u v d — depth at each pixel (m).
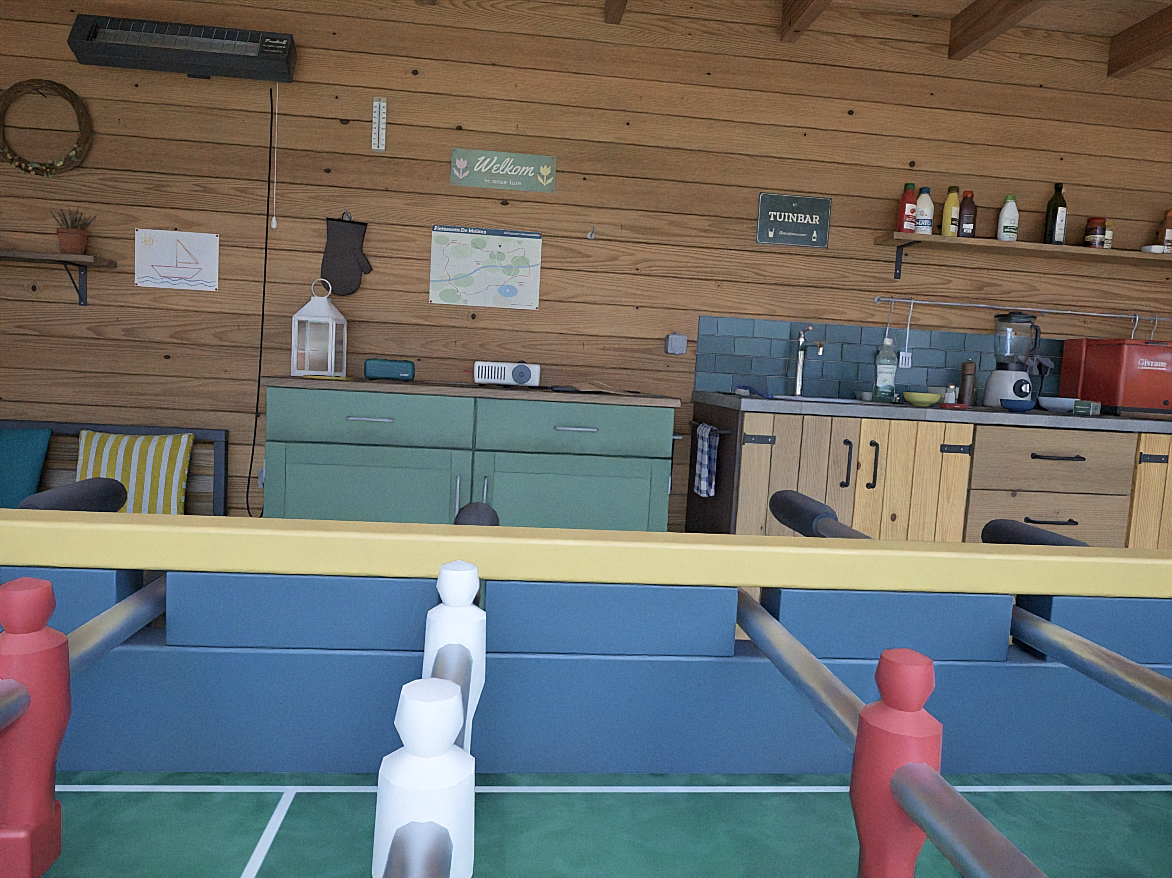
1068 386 3.249
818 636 0.411
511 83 3.020
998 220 3.267
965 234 3.160
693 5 3.062
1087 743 0.433
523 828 0.353
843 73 3.145
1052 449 2.675
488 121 3.024
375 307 3.045
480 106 3.016
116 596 0.374
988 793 0.406
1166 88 3.288
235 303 2.991
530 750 0.401
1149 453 2.714
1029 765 0.430
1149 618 0.430
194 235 2.953
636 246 3.125
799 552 0.406
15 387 2.939
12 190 2.876
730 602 0.404
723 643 0.406
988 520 2.675
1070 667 0.388
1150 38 3.037
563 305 3.117
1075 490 2.697
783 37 3.074
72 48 2.693
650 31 3.055
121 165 2.906
